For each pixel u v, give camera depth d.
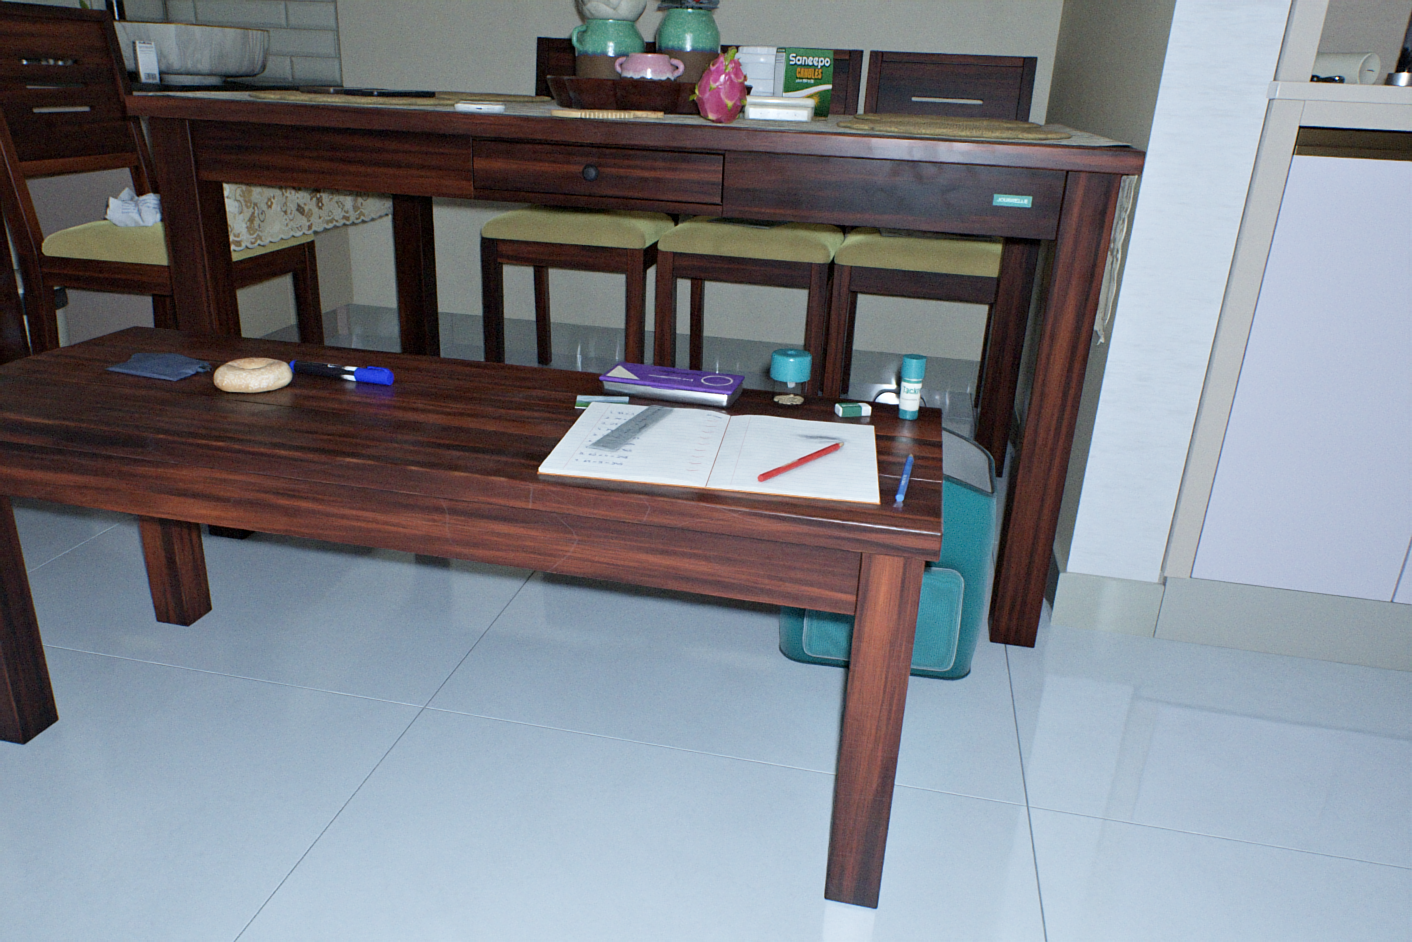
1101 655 1.608
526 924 1.053
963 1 2.624
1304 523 1.546
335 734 1.336
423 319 2.476
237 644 1.530
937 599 1.436
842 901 1.097
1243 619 1.625
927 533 0.917
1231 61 1.372
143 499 1.116
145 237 2.022
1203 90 1.390
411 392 1.236
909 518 0.941
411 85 2.990
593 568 1.025
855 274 2.365
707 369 3.079
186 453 1.060
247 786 1.234
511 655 1.534
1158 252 1.473
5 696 1.262
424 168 1.553
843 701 1.458
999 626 1.616
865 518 0.937
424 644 1.553
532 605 1.680
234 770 1.260
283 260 2.264
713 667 1.527
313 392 1.219
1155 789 1.303
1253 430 1.514
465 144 1.527
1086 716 1.449
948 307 2.900
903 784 1.291
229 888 1.082
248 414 1.134
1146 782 1.315
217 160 1.617
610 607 1.685
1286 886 1.152
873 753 1.024
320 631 1.575
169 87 2.371
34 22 2.075
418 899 1.079
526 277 3.125
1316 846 1.216
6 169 1.995
